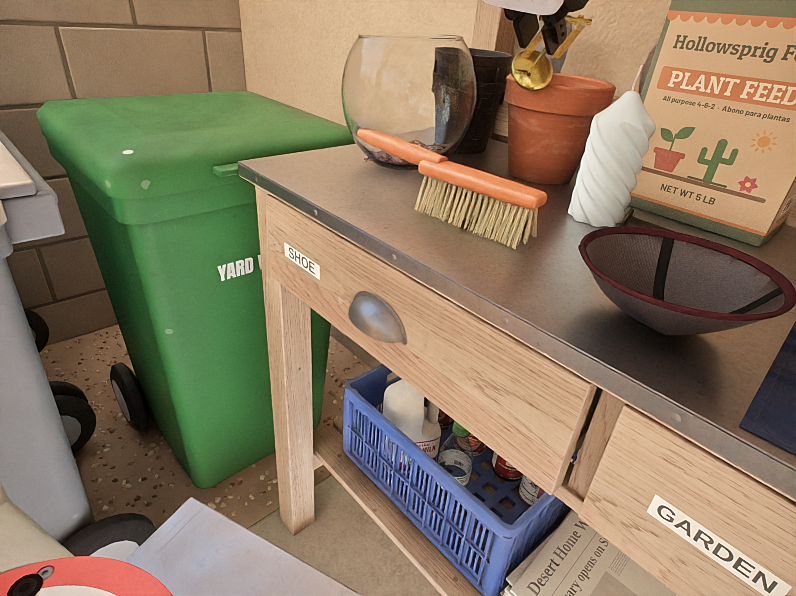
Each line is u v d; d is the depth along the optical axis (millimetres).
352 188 684
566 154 728
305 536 1179
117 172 733
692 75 602
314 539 1174
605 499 432
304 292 729
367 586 1092
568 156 731
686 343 417
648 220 659
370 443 1000
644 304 377
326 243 643
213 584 398
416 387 591
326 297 686
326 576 409
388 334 572
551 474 470
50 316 1667
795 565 332
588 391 412
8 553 213
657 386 366
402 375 605
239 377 1117
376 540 1183
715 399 358
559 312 444
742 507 346
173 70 1599
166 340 948
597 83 756
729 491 349
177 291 902
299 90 1544
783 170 566
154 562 409
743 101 573
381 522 966
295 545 1159
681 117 623
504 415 493
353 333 661
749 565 355
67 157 890
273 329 895
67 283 1658
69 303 1689
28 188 670
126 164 738
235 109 1013
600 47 854
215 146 821
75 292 1687
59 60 1399
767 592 351
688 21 589
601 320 438
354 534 1192
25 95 1383
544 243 572
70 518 937
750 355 409
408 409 957
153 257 841
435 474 846
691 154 627
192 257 888
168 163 769
